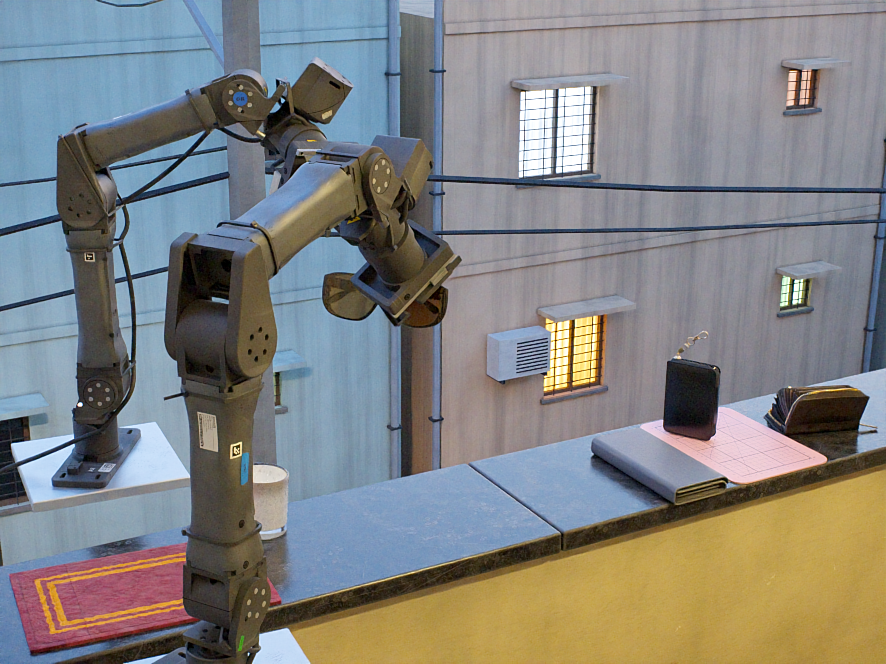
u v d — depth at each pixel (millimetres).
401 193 1447
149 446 1961
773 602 2025
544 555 1748
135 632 1512
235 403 1253
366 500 1837
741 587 1980
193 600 1321
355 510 1808
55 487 1828
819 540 2036
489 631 1766
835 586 2086
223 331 1228
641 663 1923
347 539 1729
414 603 1692
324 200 1334
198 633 1340
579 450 2000
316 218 1327
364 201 1396
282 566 1661
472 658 1765
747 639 2021
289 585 1617
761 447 2009
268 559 1678
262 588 1329
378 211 1406
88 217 1759
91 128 1742
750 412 2144
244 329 1224
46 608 1552
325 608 1603
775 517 1972
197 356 1248
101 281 1807
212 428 1264
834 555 2063
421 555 1691
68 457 1897
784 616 2047
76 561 1667
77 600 1570
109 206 1791
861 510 2064
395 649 1698
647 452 1930
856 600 2122
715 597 1959
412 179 1476
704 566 1929
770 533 1977
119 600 1571
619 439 1973
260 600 1329
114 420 1889
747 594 1991
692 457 1917
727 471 1928
